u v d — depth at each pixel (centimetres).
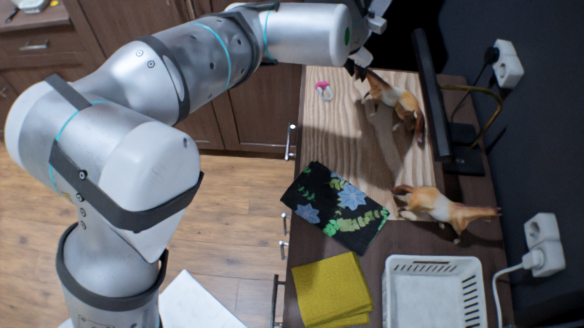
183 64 36.4
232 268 149.9
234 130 156.1
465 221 68.7
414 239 78.5
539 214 60.8
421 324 68.7
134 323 33.3
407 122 95.0
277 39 54.3
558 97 60.4
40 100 28.0
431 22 139.8
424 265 75.4
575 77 54.8
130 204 24.7
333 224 79.7
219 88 43.8
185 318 87.2
